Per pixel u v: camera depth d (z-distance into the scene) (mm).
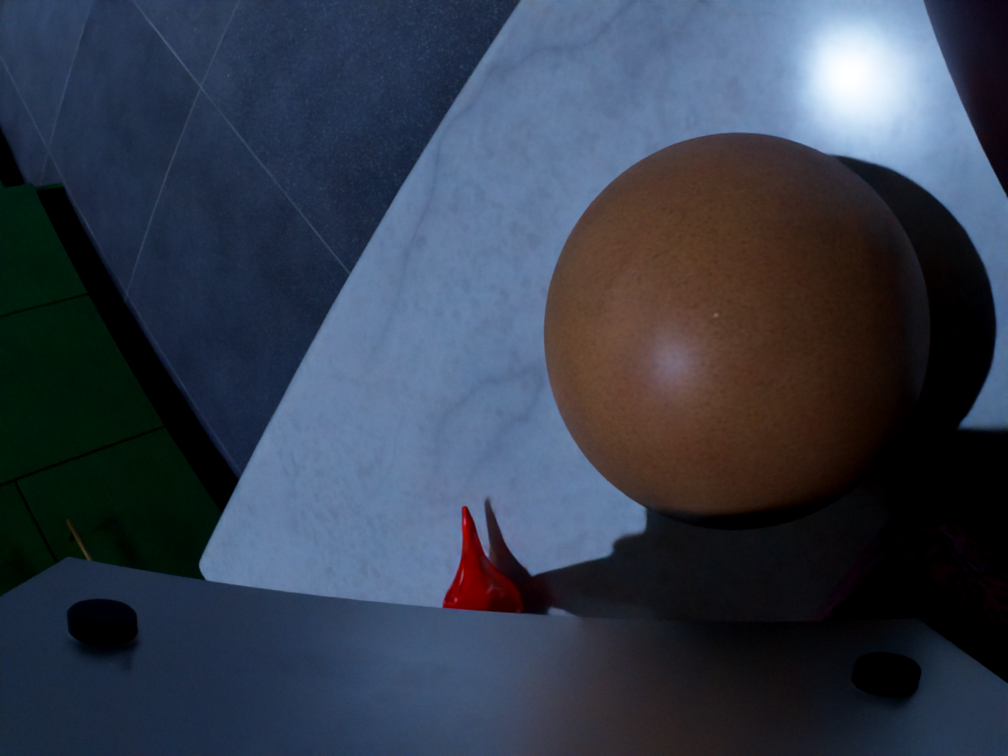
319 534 196
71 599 63
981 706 53
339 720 50
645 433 70
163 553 1491
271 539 209
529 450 151
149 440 1637
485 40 1106
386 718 51
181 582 72
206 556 235
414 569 178
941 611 82
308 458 190
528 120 133
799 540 123
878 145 101
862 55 99
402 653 63
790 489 72
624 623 74
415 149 1229
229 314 1614
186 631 61
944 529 99
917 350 74
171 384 1825
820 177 74
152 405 1698
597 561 148
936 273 101
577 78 126
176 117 1582
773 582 128
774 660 65
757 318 65
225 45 1438
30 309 1661
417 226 153
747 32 108
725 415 66
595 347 72
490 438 156
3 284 1647
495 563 163
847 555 119
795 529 123
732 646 68
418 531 174
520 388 149
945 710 53
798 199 70
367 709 52
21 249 1738
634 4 117
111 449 1568
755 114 111
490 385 152
